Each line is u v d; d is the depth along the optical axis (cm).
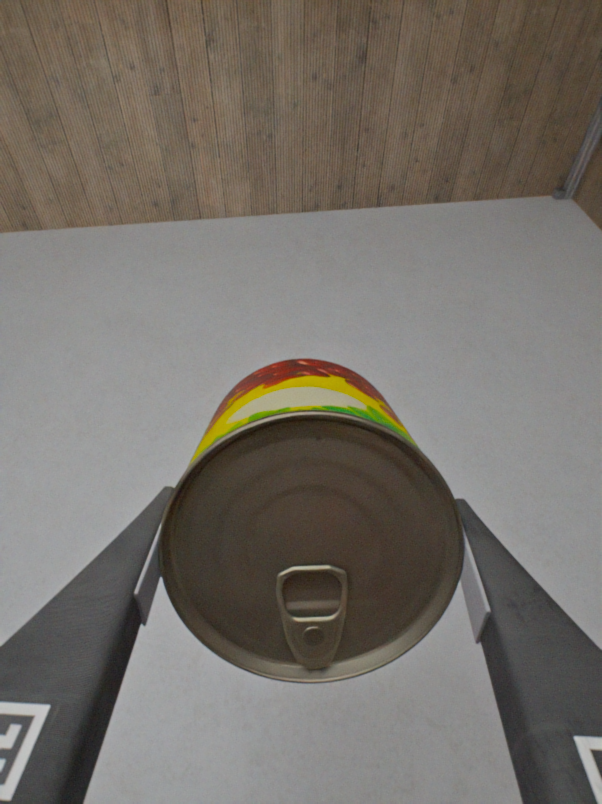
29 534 57.4
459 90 87.3
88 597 14.3
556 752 11.1
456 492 60.7
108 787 42.8
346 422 15.6
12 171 88.6
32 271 89.0
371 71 83.4
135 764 43.8
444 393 70.6
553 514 58.8
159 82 80.9
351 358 75.1
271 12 75.7
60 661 12.6
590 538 56.9
